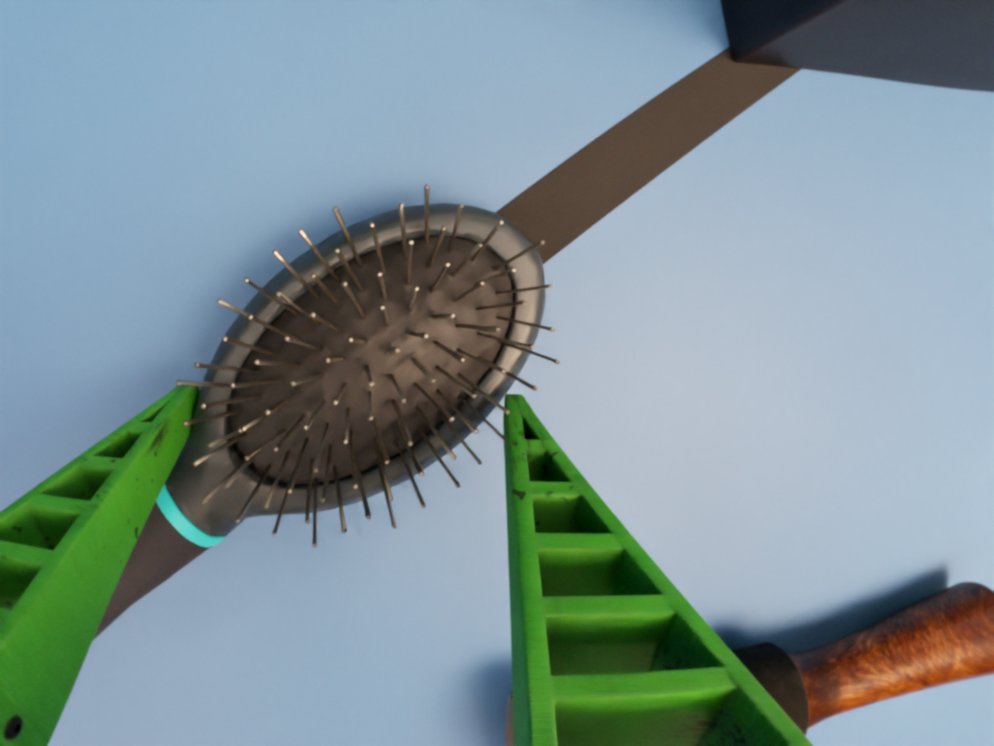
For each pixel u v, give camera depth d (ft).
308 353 0.424
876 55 0.491
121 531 0.334
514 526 0.326
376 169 0.516
